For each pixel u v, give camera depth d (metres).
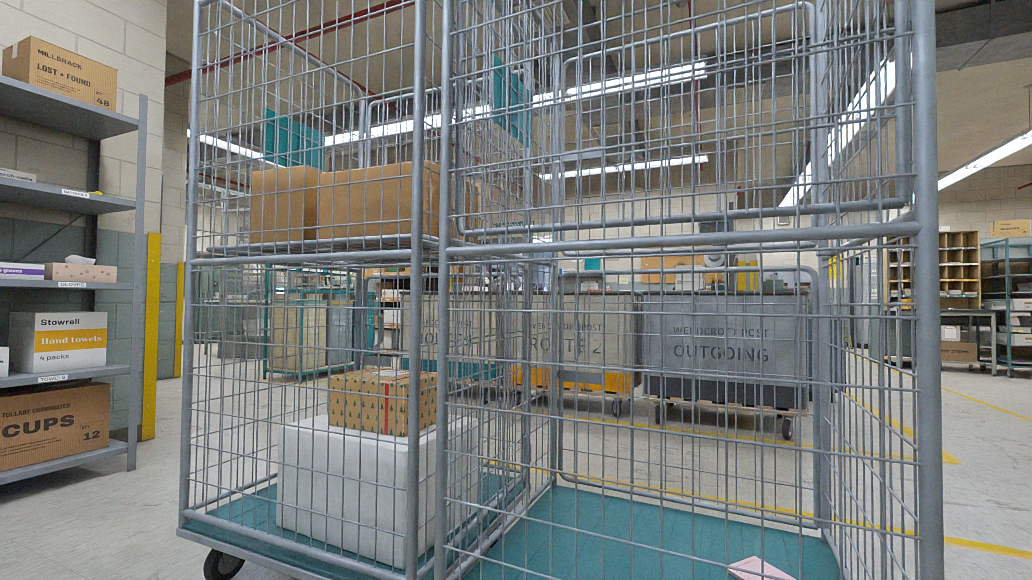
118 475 2.031
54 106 1.917
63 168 2.219
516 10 3.268
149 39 2.560
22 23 2.087
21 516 1.640
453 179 1.195
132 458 2.091
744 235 0.675
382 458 1.058
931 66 0.582
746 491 1.922
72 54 1.965
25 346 1.902
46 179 2.162
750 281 3.890
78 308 2.270
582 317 3.203
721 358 2.812
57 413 1.910
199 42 1.268
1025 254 5.533
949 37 3.693
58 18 2.203
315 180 1.302
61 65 1.931
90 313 2.050
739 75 4.338
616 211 7.444
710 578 1.006
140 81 2.520
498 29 4.098
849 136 5.078
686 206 6.991
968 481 2.057
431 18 3.948
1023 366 5.021
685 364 2.909
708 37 4.189
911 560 1.411
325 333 4.685
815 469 1.202
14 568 1.324
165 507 1.722
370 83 5.135
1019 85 5.036
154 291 2.577
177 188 4.614
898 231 0.595
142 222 2.130
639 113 5.052
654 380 2.993
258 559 1.098
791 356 2.648
